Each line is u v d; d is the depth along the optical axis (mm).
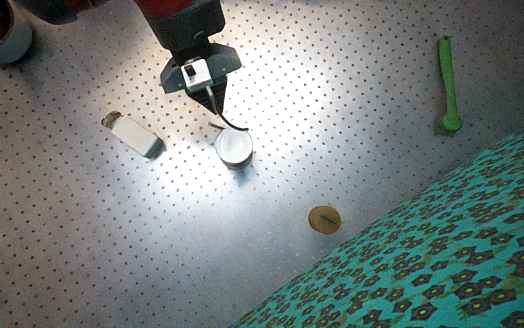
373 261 537
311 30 836
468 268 367
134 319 719
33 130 791
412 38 830
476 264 366
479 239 411
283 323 534
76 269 737
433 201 642
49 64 819
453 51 824
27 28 789
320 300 523
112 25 838
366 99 804
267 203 760
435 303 343
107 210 758
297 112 799
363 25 837
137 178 771
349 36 833
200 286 729
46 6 359
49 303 726
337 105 801
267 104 802
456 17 838
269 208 758
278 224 763
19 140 787
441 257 421
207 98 594
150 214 756
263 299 724
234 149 670
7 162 778
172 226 751
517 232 381
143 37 833
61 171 774
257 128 792
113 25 838
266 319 602
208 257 739
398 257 494
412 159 778
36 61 821
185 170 774
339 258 658
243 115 798
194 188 766
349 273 552
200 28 466
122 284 730
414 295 377
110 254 741
